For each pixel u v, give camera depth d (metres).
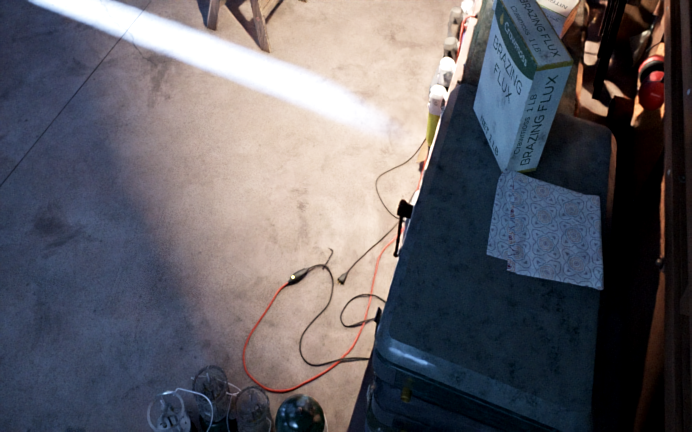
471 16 2.323
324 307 2.676
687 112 0.942
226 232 2.888
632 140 1.981
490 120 1.040
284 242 2.865
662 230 1.486
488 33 1.723
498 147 1.023
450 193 0.996
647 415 1.296
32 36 3.658
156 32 3.713
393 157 3.190
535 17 0.924
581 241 0.943
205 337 2.578
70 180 3.038
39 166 3.084
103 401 2.408
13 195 2.975
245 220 2.931
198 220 2.923
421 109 3.400
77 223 2.892
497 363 0.828
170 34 3.706
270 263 2.797
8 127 3.230
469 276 0.906
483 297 0.886
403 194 3.050
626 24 2.175
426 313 0.869
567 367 0.828
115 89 3.418
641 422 1.320
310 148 3.208
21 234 2.846
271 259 2.809
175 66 3.542
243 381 2.473
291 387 2.464
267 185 3.058
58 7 3.824
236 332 2.595
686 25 1.056
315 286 2.735
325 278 2.760
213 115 3.325
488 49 1.010
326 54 3.643
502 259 0.925
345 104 3.404
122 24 3.747
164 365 2.502
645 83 1.666
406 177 3.114
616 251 1.729
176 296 2.685
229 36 3.711
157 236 2.863
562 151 1.056
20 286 2.690
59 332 2.571
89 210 2.937
